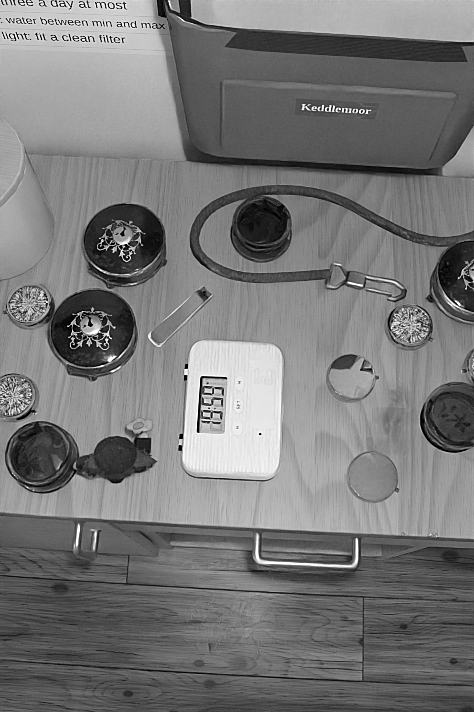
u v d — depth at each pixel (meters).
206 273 0.767
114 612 1.401
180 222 0.787
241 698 1.352
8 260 0.725
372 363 0.735
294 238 0.782
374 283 0.766
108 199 0.795
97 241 0.713
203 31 0.456
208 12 0.580
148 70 0.704
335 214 0.793
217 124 0.551
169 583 1.421
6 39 0.668
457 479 0.697
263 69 0.488
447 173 0.843
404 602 1.415
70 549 1.322
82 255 0.772
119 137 0.811
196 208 0.793
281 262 0.772
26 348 0.735
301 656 1.379
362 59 0.472
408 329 0.733
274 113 0.522
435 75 0.483
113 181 0.803
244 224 0.740
